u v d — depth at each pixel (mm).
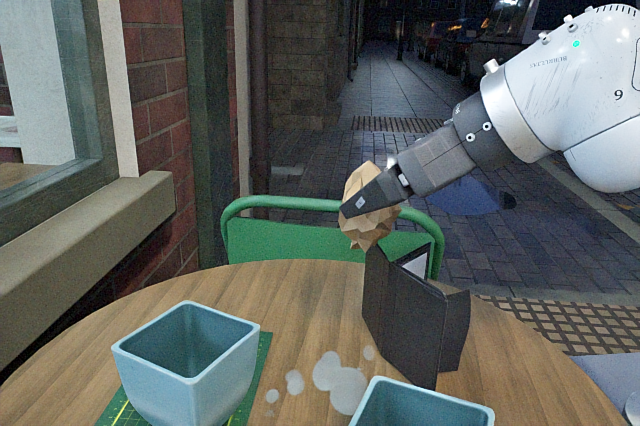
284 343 541
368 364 511
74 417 432
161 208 1001
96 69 890
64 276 681
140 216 907
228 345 435
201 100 1242
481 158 372
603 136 307
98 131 915
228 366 381
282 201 798
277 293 643
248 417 433
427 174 359
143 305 607
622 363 724
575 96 313
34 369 490
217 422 397
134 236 887
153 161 1065
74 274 705
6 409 438
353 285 669
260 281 672
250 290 648
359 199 406
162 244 1142
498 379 494
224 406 395
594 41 302
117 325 565
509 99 338
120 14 887
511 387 484
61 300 677
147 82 1012
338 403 456
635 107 297
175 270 1235
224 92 1397
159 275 1135
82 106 899
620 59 296
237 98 1732
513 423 439
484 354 532
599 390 483
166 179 1018
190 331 453
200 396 356
